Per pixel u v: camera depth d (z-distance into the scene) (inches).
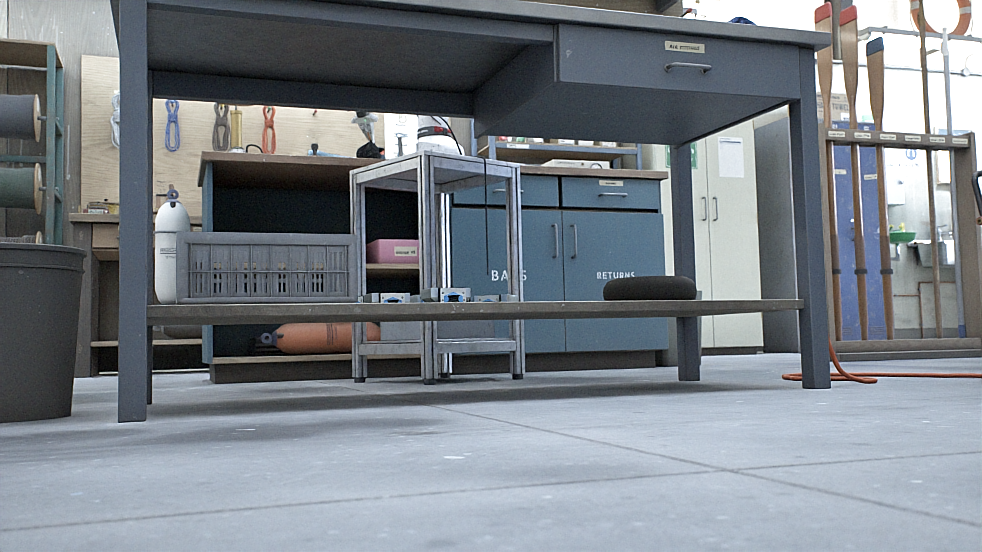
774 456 41.13
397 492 33.54
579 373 148.95
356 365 133.05
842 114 291.53
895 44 298.28
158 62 93.62
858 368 143.71
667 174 168.24
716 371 143.97
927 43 299.88
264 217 167.84
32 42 211.22
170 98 97.48
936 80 323.71
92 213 203.54
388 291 174.33
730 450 43.61
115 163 232.59
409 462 41.94
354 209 134.74
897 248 300.49
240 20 82.13
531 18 83.22
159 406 89.53
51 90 211.69
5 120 211.66
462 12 81.30
